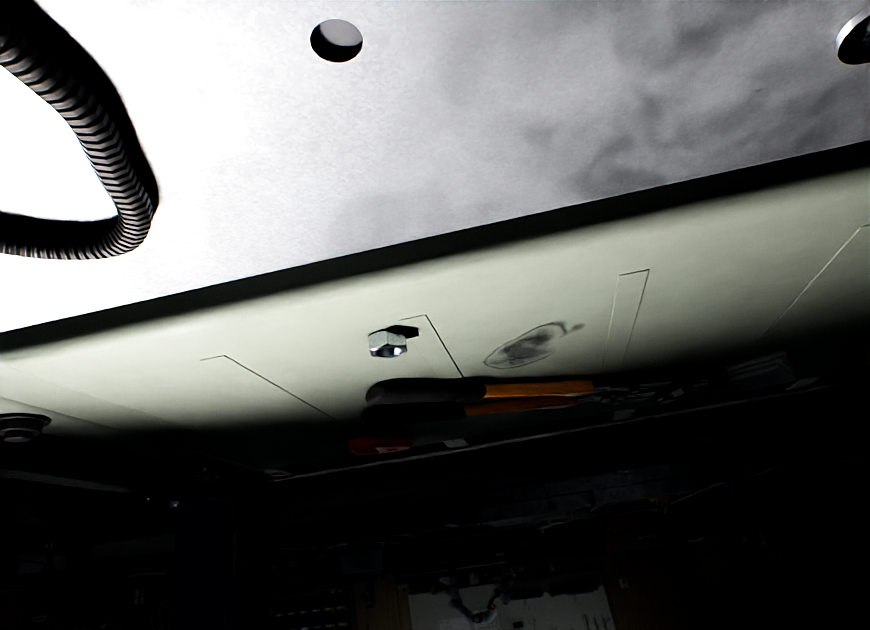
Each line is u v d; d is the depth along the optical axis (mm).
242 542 1926
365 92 238
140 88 222
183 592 1837
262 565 2013
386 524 3536
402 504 6506
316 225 321
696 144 297
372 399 608
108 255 297
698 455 4535
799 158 379
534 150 286
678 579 6615
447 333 509
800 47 244
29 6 187
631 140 288
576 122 271
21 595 6105
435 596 7065
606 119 271
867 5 228
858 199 383
